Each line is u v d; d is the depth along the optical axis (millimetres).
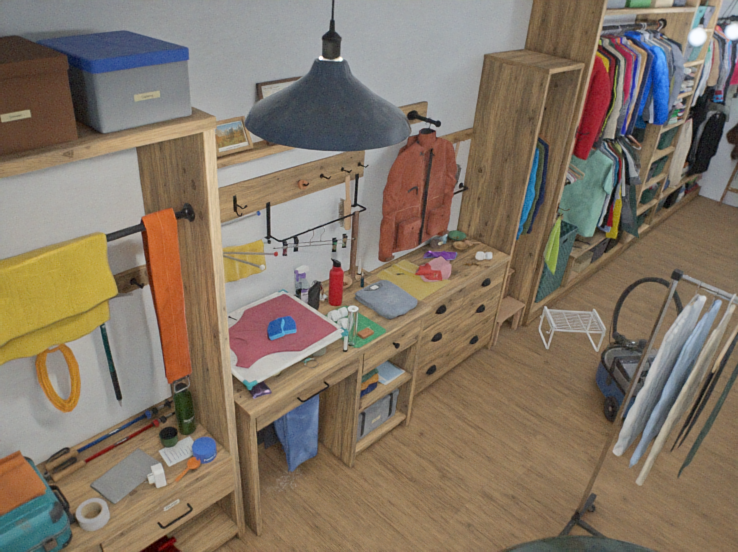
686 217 6634
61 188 1995
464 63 3369
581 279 5107
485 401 3815
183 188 1975
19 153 1422
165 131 1655
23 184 1893
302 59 2519
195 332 2323
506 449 3473
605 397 3802
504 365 4141
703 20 3915
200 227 1985
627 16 4710
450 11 3085
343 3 2547
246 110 2424
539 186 3657
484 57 3470
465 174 3880
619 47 4004
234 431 2473
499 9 3392
